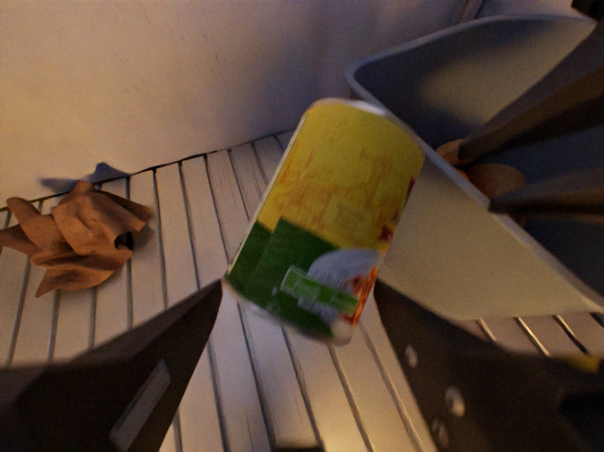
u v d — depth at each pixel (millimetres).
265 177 530
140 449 70
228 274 112
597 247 262
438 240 239
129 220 424
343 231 98
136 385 67
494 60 332
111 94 396
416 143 111
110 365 58
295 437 306
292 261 96
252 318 377
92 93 387
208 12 353
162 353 77
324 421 313
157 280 409
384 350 351
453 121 414
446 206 205
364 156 101
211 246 438
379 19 453
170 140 498
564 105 102
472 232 192
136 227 450
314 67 483
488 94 372
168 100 435
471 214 184
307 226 98
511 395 53
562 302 155
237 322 374
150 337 73
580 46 95
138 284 407
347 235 99
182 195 496
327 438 305
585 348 348
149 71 389
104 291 402
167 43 365
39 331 374
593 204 93
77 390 51
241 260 108
